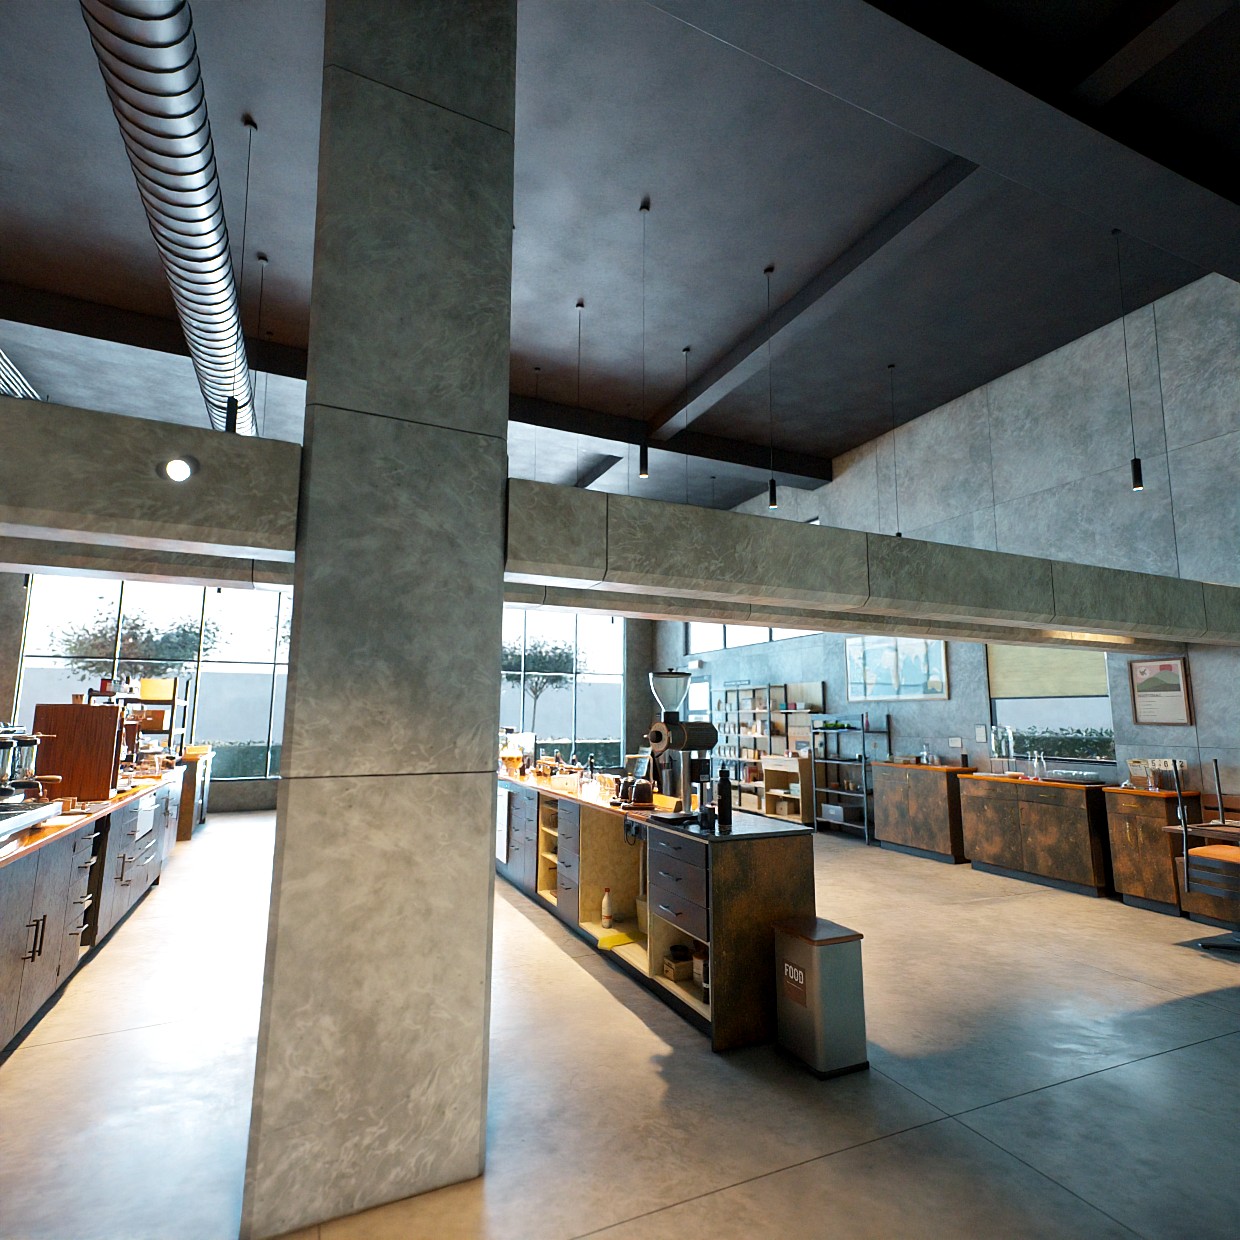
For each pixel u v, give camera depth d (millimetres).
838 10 3255
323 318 2305
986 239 5221
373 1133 2084
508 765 6532
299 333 6506
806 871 3300
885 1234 1976
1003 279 5686
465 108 2617
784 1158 2295
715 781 11592
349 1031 2088
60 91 4095
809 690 9632
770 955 3161
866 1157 2308
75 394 7815
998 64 3597
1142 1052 3084
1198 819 5437
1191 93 4075
